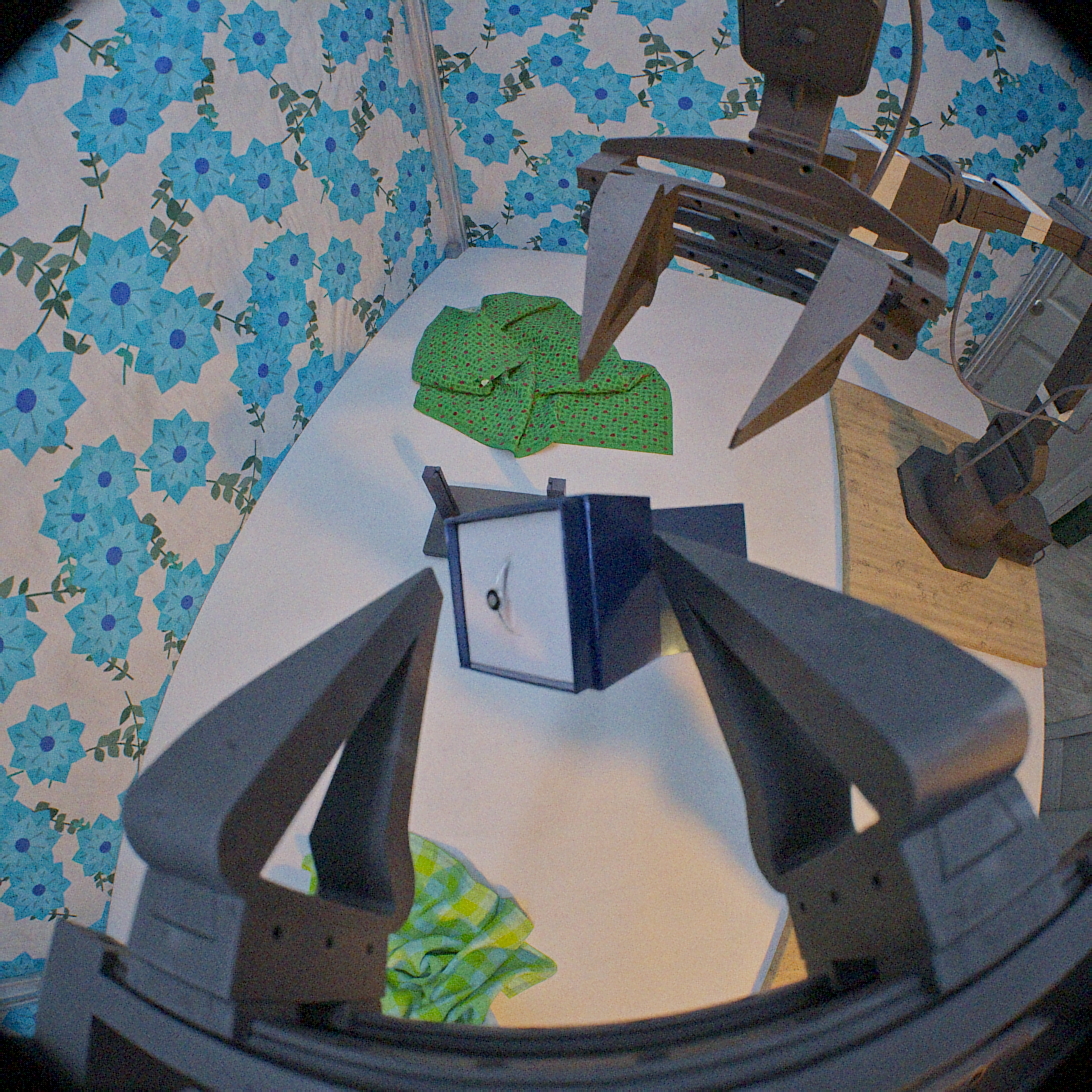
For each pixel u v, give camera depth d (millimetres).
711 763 367
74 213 156
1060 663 992
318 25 241
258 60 218
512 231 745
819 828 56
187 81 170
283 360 495
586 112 487
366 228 537
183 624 432
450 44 397
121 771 332
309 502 518
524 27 361
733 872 317
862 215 102
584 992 272
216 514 459
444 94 488
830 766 58
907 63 219
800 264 137
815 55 65
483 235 768
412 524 495
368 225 538
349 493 520
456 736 391
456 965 258
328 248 486
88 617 293
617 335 134
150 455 342
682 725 385
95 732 299
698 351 610
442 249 759
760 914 293
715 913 300
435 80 457
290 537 497
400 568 471
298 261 447
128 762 344
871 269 88
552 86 454
